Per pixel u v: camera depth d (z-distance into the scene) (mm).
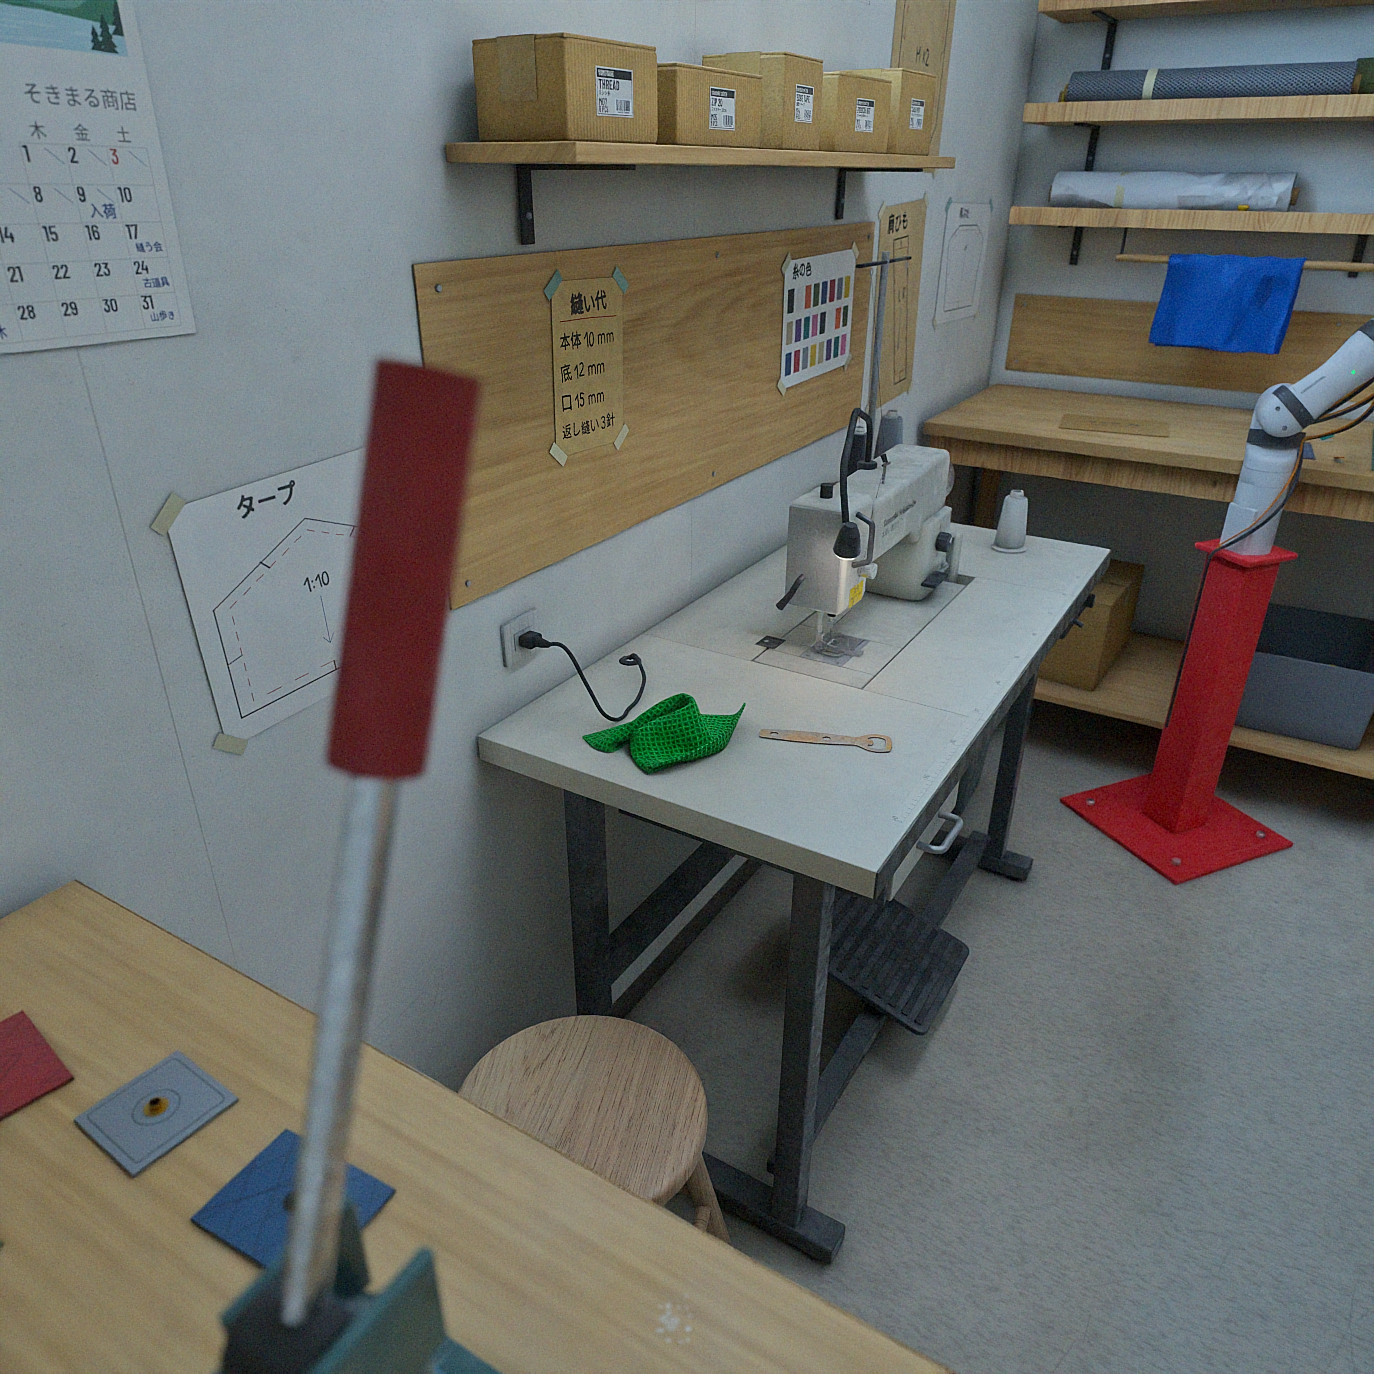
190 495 891
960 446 2474
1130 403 2669
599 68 991
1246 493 2065
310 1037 707
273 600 991
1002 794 2189
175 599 903
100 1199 595
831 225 1827
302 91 889
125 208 785
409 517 252
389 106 969
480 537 1222
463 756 1302
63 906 831
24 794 830
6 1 687
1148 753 2758
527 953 1548
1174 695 2250
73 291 767
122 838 916
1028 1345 1364
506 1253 567
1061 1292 1429
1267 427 1983
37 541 791
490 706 1324
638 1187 1067
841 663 1506
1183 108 2250
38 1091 660
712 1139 1652
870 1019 1753
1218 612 2172
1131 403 2669
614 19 1208
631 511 1490
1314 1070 1785
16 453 763
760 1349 521
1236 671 2225
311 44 886
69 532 810
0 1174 610
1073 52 2518
